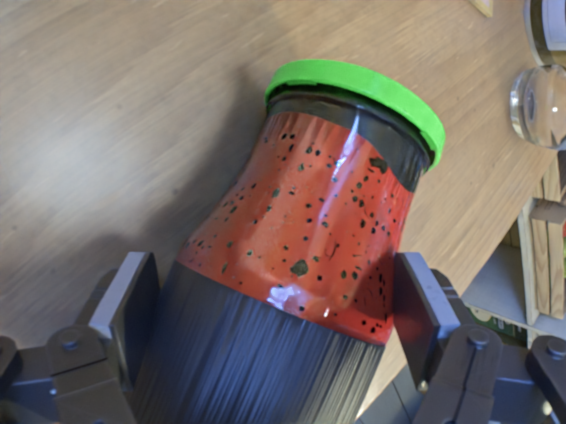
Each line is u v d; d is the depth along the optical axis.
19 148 0.120
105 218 0.141
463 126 0.251
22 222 0.125
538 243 1.125
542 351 0.080
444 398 0.065
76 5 0.120
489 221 0.292
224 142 0.162
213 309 0.108
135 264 0.116
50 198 0.129
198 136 0.155
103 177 0.138
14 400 0.078
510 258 1.620
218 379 0.103
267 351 0.103
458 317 0.101
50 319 0.135
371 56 0.197
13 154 0.119
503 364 0.084
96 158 0.135
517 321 1.372
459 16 0.233
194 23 0.145
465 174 0.261
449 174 0.250
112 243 0.144
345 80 0.120
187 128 0.152
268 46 0.164
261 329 0.104
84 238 0.138
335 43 0.183
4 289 0.124
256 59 0.162
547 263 1.139
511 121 0.290
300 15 0.170
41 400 0.081
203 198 0.161
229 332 0.105
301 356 0.104
